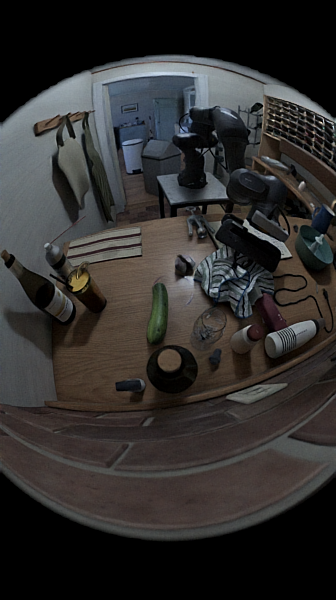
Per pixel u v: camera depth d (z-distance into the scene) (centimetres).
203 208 135.7
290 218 69.4
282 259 57.1
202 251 58.6
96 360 44.3
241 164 43.5
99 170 96.2
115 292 52.9
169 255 58.1
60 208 59.2
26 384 27.7
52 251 39.1
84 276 40.8
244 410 16.8
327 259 53.0
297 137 47.6
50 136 29.9
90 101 44.2
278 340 38.4
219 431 12.2
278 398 15.7
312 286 52.4
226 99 62.8
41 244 46.3
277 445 5.9
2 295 26.3
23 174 26.2
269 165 104.6
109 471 6.1
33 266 41.6
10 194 23.6
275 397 16.8
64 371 42.4
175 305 50.7
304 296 50.8
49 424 14.7
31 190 34.4
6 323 26.6
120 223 193.8
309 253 50.9
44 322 44.8
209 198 88.4
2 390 17.7
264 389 21.5
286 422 8.2
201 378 42.1
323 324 40.8
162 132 317.3
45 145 30.5
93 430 16.2
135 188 229.6
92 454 8.2
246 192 38.3
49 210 49.8
